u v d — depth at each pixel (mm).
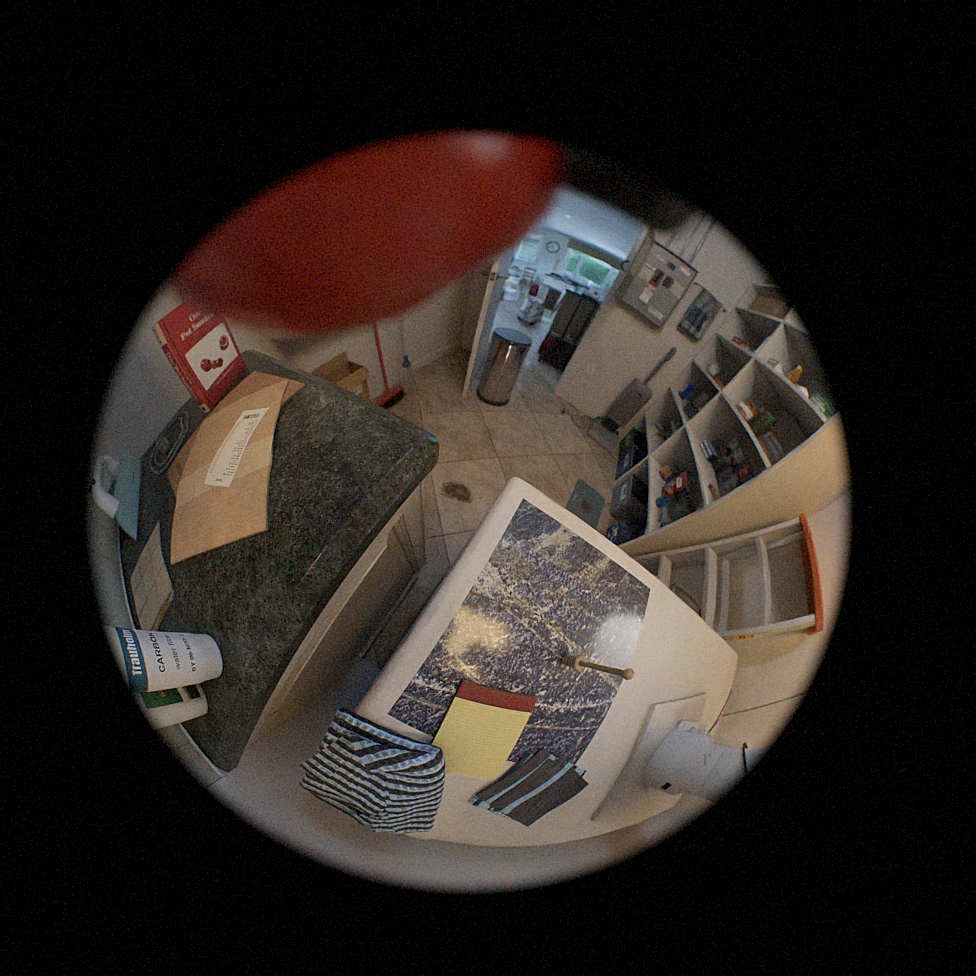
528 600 253
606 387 1550
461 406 1558
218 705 68
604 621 256
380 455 228
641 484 1336
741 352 352
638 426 1592
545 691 207
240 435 190
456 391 1625
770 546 289
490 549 272
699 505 884
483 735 168
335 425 235
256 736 112
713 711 175
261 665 119
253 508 170
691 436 764
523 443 1513
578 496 1416
